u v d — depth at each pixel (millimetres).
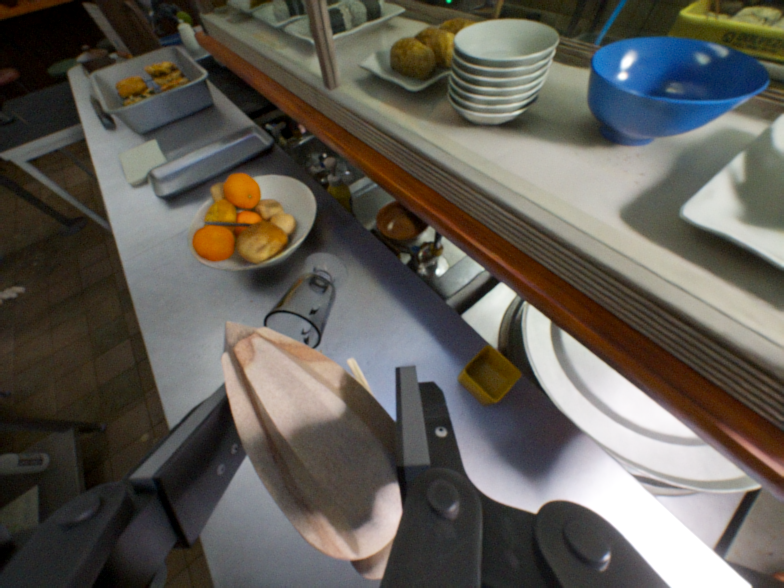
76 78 1095
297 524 67
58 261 1927
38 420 1064
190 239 456
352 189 829
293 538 295
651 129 223
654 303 179
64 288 1790
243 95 969
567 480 300
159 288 493
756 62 215
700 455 460
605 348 202
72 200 1508
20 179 2547
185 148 739
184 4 2871
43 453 1108
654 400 193
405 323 415
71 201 1508
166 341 435
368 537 66
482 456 319
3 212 2296
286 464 67
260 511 310
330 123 395
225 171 659
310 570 281
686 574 257
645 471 446
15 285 1843
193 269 510
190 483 63
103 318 1636
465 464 316
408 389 73
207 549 297
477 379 361
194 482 64
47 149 1330
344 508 63
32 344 1585
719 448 174
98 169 722
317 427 68
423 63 328
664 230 206
